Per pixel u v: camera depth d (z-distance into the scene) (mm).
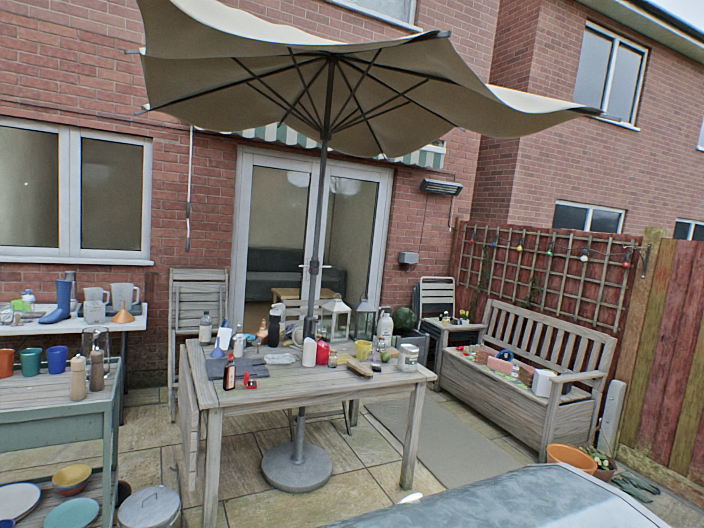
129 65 2880
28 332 2370
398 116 2525
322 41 1383
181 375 2271
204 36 1398
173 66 1880
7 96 2622
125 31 2835
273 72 2237
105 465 1524
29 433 1409
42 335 2927
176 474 2303
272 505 2135
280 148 3449
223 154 3259
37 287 2866
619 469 2775
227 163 3282
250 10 3163
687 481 2483
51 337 2953
